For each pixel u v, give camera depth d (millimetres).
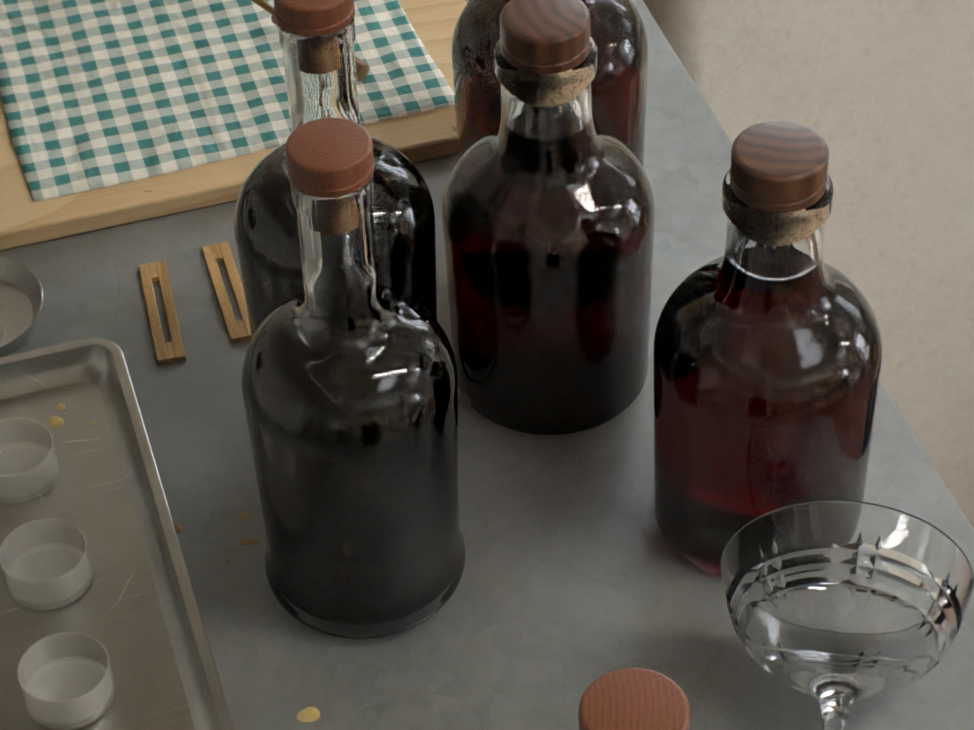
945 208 1920
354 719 1055
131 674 1072
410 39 1394
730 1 1723
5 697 1065
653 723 734
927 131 1860
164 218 1306
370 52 1388
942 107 1849
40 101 1363
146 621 1094
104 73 1380
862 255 1926
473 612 1097
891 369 2023
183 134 1336
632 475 1157
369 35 1399
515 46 1060
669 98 1370
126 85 1371
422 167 1331
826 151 991
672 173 1321
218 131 1338
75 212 1293
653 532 1130
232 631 1094
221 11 1420
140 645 1084
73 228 1294
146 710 1057
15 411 1196
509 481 1156
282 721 1056
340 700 1063
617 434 1177
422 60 1380
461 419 1188
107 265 1280
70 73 1381
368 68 1364
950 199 1915
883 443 1167
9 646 1086
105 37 1406
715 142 1339
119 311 1253
